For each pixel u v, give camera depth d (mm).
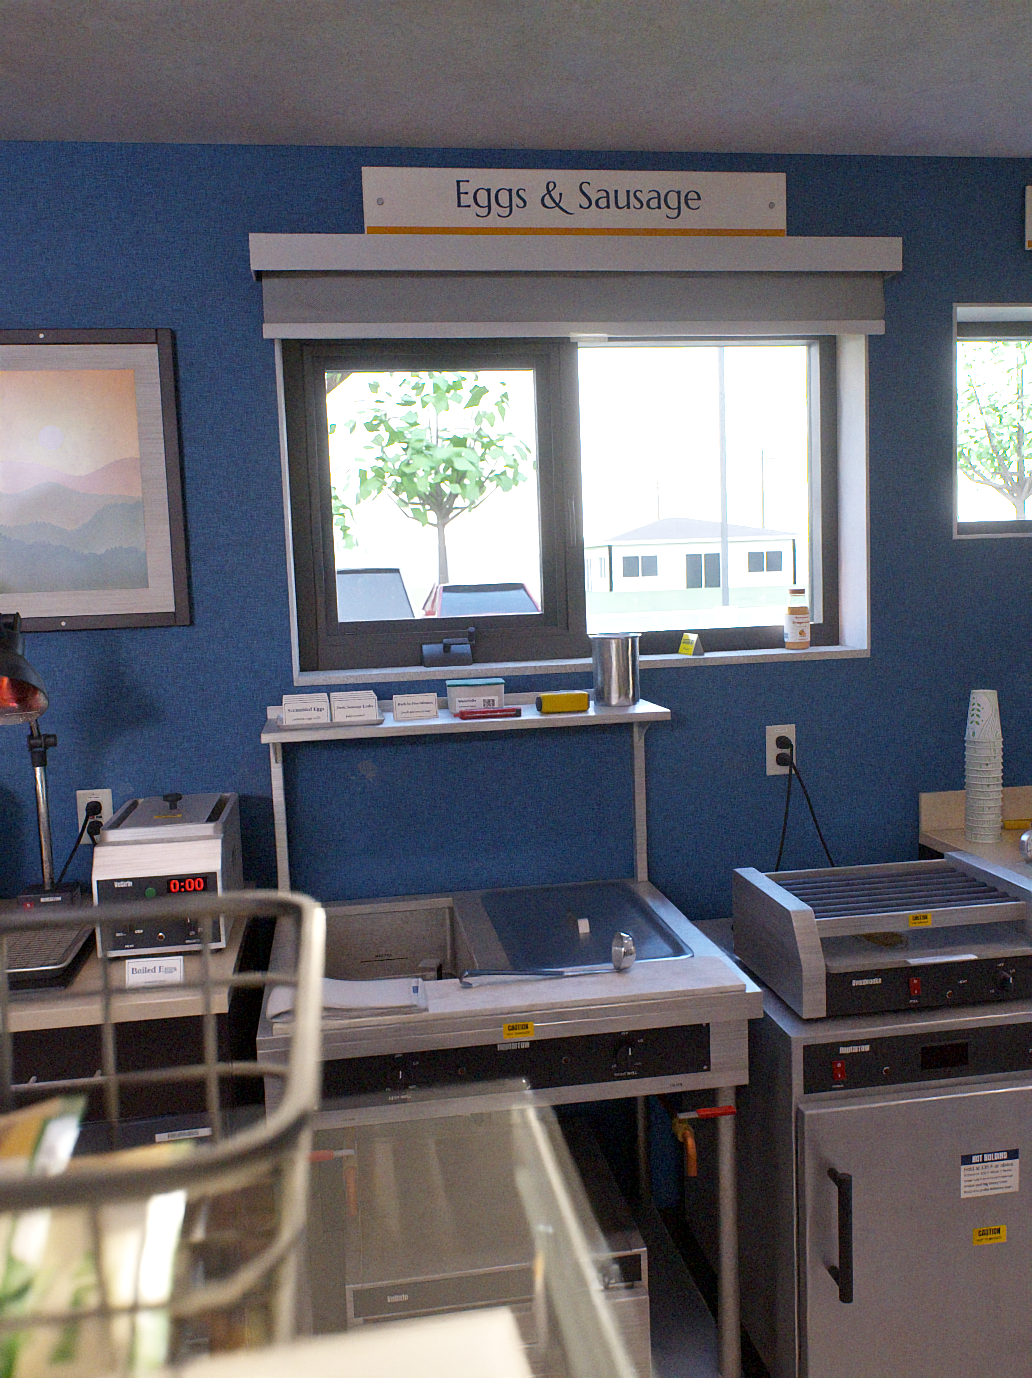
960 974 2004
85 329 2321
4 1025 328
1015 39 2008
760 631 2776
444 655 2619
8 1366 215
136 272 2348
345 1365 172
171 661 2429
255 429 2411
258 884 2499
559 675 2558
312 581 2605
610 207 2461
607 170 2454
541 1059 1896
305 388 2561
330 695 2352
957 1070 1980
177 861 1989
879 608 2657
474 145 2410
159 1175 182
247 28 1863
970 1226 1966
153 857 1989
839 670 2657
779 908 2048
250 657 2453
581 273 2446
